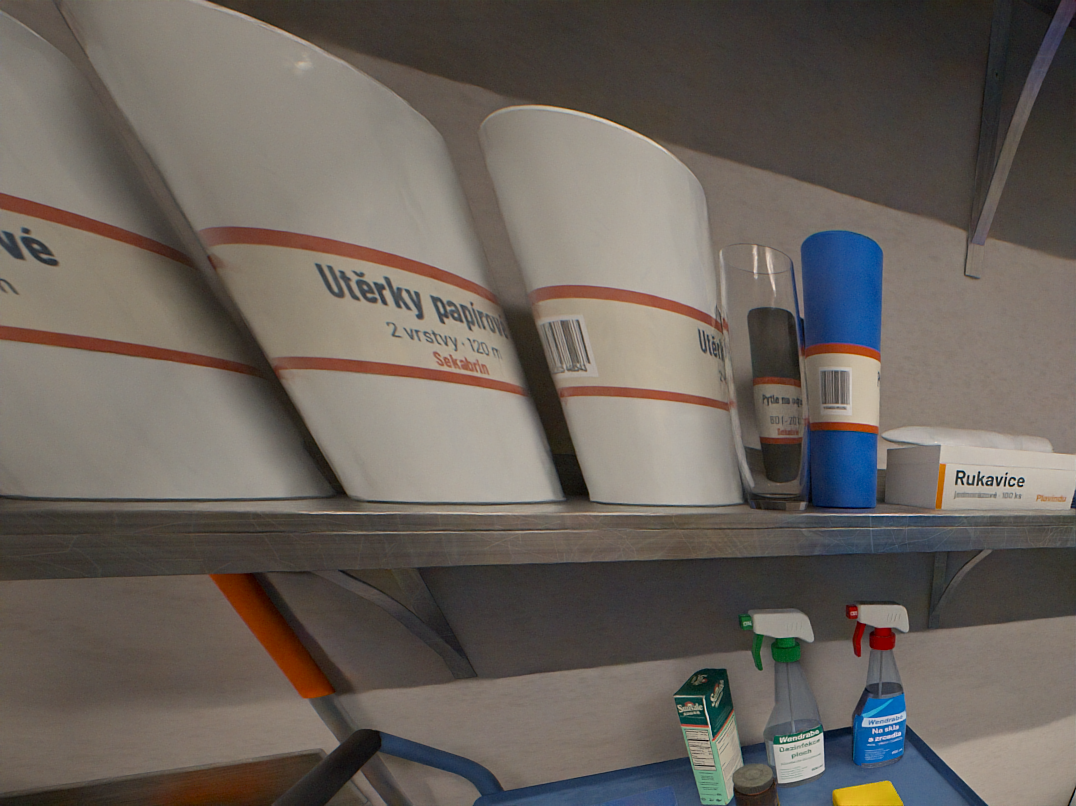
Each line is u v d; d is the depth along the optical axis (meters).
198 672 0.457
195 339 0.269
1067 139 0.510
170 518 0.237
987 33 0.440
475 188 0.370
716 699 0.537
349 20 0.313
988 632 0.871
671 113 0.389
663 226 0.295
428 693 0.548
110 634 0.420
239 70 0.212
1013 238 0.540
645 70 0.372
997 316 0.579
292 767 0.522
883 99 0.436
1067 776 1.304
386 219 0.254
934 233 0.507
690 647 0.649
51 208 0.223
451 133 0.352
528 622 0.551
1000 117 0.477
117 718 0.451
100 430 0.250
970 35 0.436
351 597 0.473
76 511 0.225
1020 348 0.611
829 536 0.385
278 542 0.258
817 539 0.382
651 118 0.387
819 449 0.415
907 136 0.456
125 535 0.234
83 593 0.400
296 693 0.498
